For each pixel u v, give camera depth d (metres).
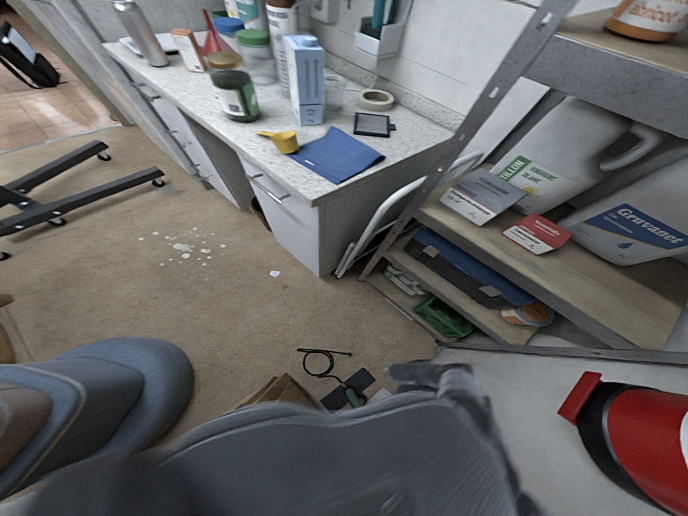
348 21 0.685
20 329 1.069
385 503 0.058
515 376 0.658
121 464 0.052
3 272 1.197
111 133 1.816
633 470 0.235
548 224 0.494
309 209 0.603
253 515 0.051
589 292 0.481
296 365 1.084
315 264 1.034
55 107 1.927
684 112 0.221
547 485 0.377
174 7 0.836
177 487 0.052
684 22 0.227
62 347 1.046
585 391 0.297
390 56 0.643
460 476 0.068
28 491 0.813
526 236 0.502
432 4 0.532
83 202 1.326
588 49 0.233
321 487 0.057
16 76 1.917
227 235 1.419
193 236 1.397
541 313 0.687
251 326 1.157
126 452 0.776
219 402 0.988
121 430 0.785
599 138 0.397
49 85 2.048
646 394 0.264
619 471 0.245
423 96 0.683
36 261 1.241
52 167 1.402
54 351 1.035
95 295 1.174
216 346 1.098
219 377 1.034
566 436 0.427
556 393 0.522
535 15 0.240
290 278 1.307
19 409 0.540
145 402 0.829
